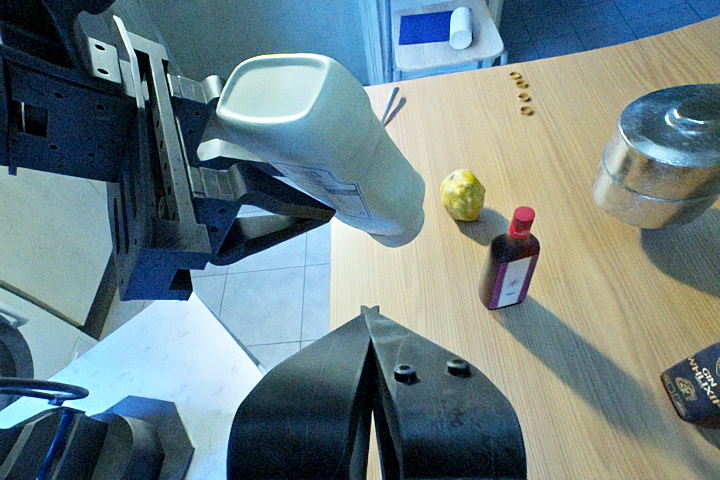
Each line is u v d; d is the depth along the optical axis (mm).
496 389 76
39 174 1285
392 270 619
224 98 200
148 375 741
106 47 174
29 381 349
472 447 67
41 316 1254
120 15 1730
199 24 1881
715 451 450
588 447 460
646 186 486
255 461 68
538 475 451
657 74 763
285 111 177
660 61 780
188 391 713
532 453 463
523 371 512
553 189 658
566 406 484
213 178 188
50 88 157
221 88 227
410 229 282
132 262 157
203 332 772
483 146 732
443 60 1385
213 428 673
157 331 788
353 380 83
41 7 151
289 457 68
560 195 650
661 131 469
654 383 486
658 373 491
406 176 234
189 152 243
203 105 223
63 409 554
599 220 615
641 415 470
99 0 134
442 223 654
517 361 520
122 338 791
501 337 539
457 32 1359
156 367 747
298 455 68
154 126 208
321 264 1565
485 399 72
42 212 1276
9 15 151
